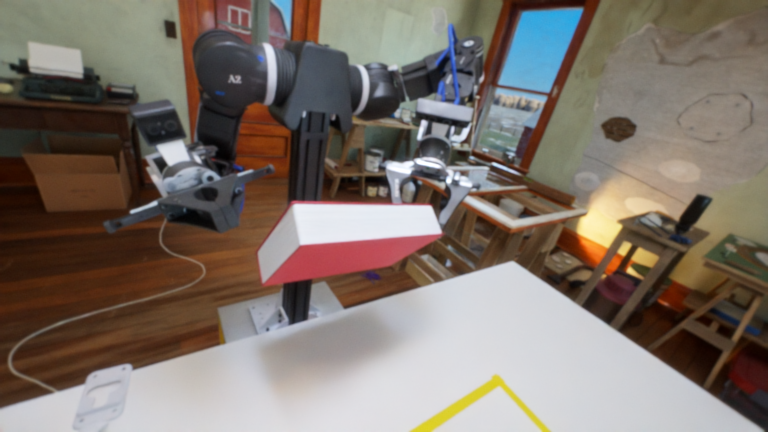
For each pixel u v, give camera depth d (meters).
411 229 0.420
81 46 1.998
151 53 2.199
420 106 0.468
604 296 1.889
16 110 1.546
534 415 0.513
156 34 2.167
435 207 2.016
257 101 0.529
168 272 1.645
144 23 2.107
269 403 0.447
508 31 3.327
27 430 0.365
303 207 0.331
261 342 0.538
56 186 1.883
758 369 1.593
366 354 0.558
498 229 1.499
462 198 0.476
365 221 0.376
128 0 2.016
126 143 1.850
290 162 0.665
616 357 0.681
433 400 0.502
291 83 0.523
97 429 0.369
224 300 1.544
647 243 1.678
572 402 0.551
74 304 1.353
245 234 2.124
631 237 1.736
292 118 0.547
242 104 0.512
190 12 2.195
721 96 2.040
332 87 0.562
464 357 0.597
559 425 0.505
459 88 0.548
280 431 0.417
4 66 1.863
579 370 0.624
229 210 0.281
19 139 2.042
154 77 2.270
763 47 1.881
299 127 0.610
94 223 1.906
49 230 1.767
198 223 0.300
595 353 0.680
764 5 1.862
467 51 0.594
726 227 2.084
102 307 1.367
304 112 0.563
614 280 1.896
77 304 1.356
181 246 1.868
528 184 1.968
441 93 0.482
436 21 3.341
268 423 0.423
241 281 1.692
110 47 2.072
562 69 2.830
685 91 2.184
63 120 1.654
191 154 0.400
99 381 0.425
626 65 2.450
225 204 0.279
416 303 0.715
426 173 0.504
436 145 0.498
